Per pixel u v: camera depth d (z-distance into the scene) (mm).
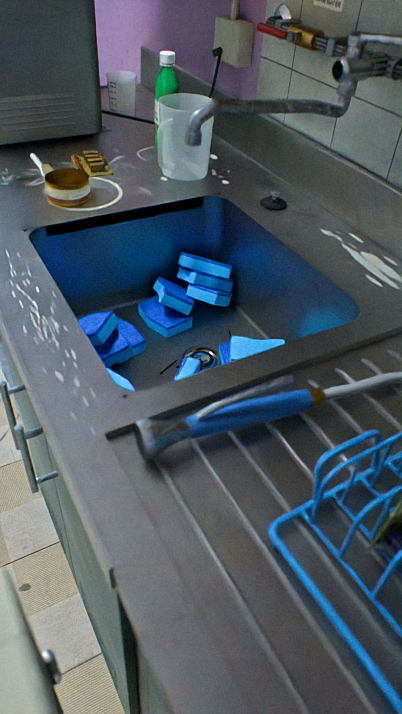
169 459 573
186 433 562
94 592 850
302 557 494
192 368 866
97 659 1182
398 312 782
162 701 630
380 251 915
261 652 430
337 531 517
